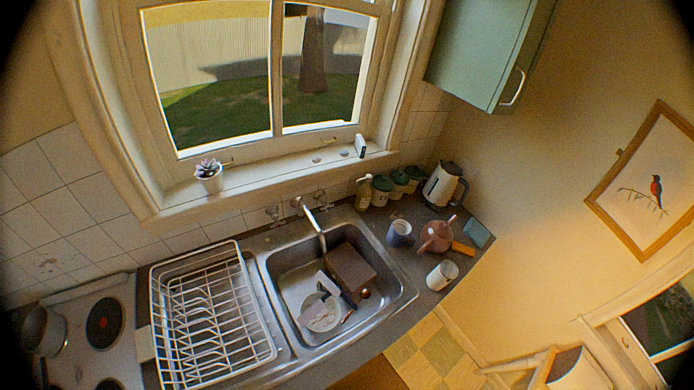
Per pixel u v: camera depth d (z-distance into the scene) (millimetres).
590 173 463
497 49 436
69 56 113
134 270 468
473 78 537
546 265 672
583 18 303
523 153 690
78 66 136
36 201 149
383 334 520
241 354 407
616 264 389
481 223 949
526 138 662
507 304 877
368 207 903
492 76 483
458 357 1140
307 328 633
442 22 539
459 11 473
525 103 620
